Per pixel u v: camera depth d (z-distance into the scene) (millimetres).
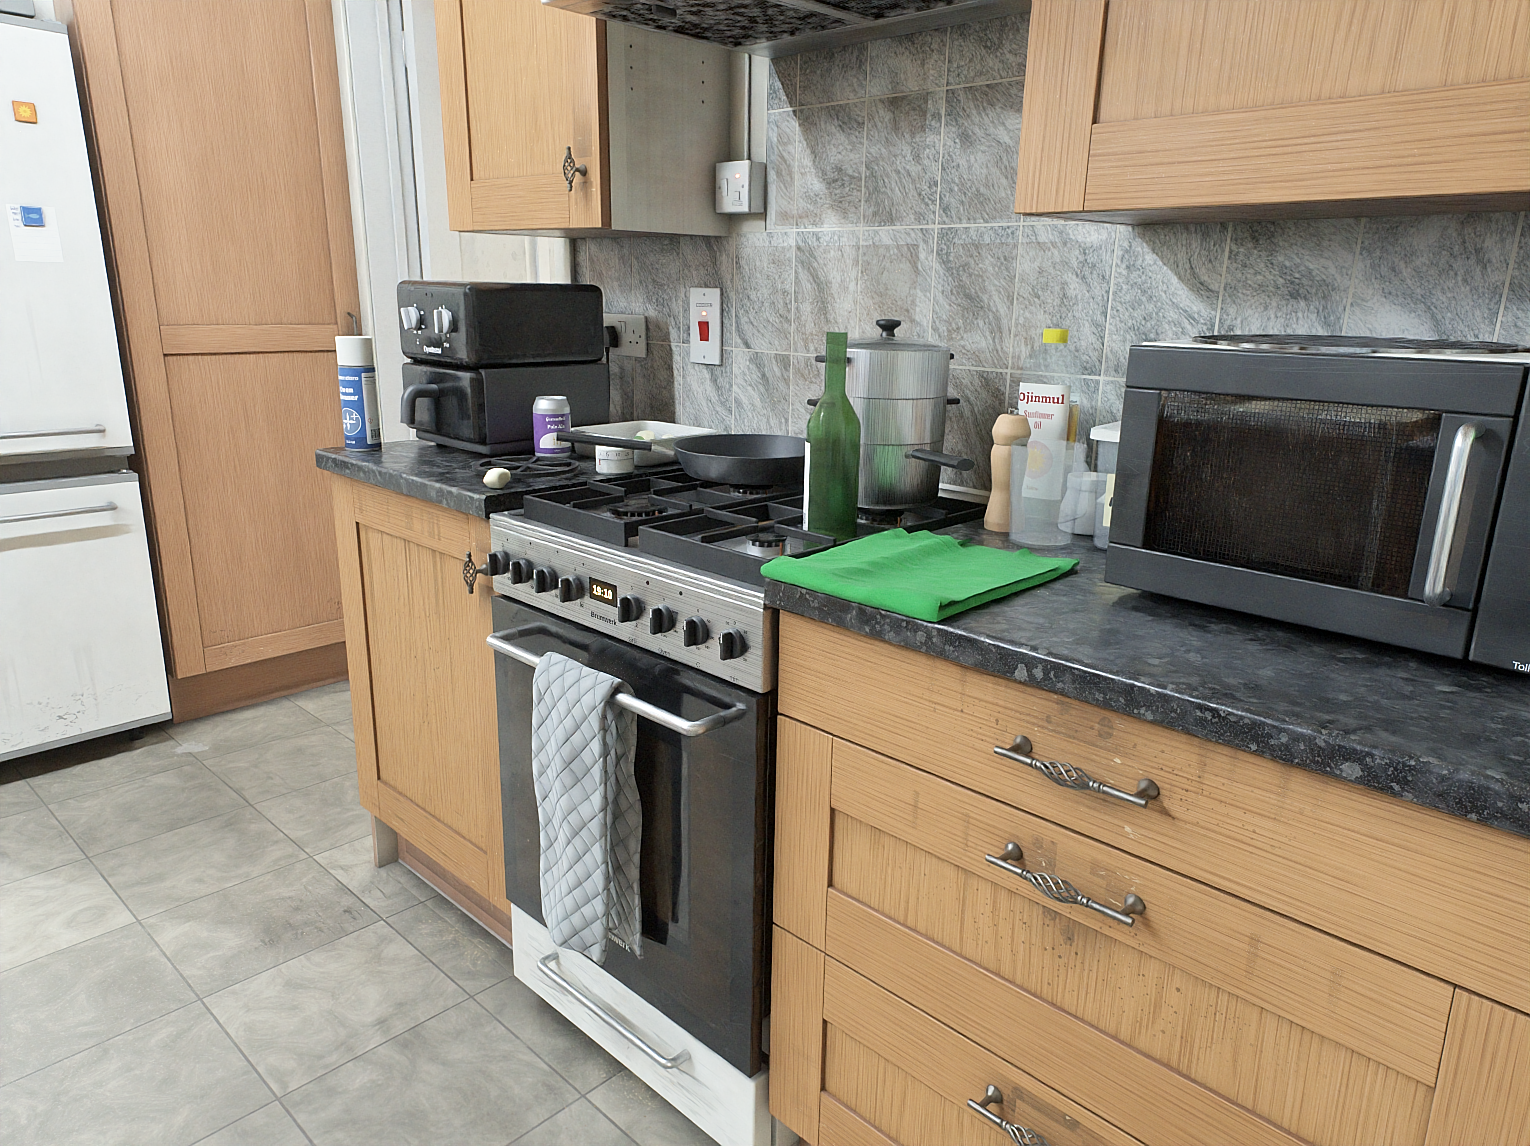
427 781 2010
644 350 2226
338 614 3198
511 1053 1751
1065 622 1069
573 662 1449
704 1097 1504
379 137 2949
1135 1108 1029
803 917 1317
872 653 1159
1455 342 1114
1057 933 1063
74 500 2586
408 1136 1585
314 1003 1865
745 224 1972
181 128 2666
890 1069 1266
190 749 2834
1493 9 929
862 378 1491
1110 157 1170
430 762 1987
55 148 2431
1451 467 885
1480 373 894
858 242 1798
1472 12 939
